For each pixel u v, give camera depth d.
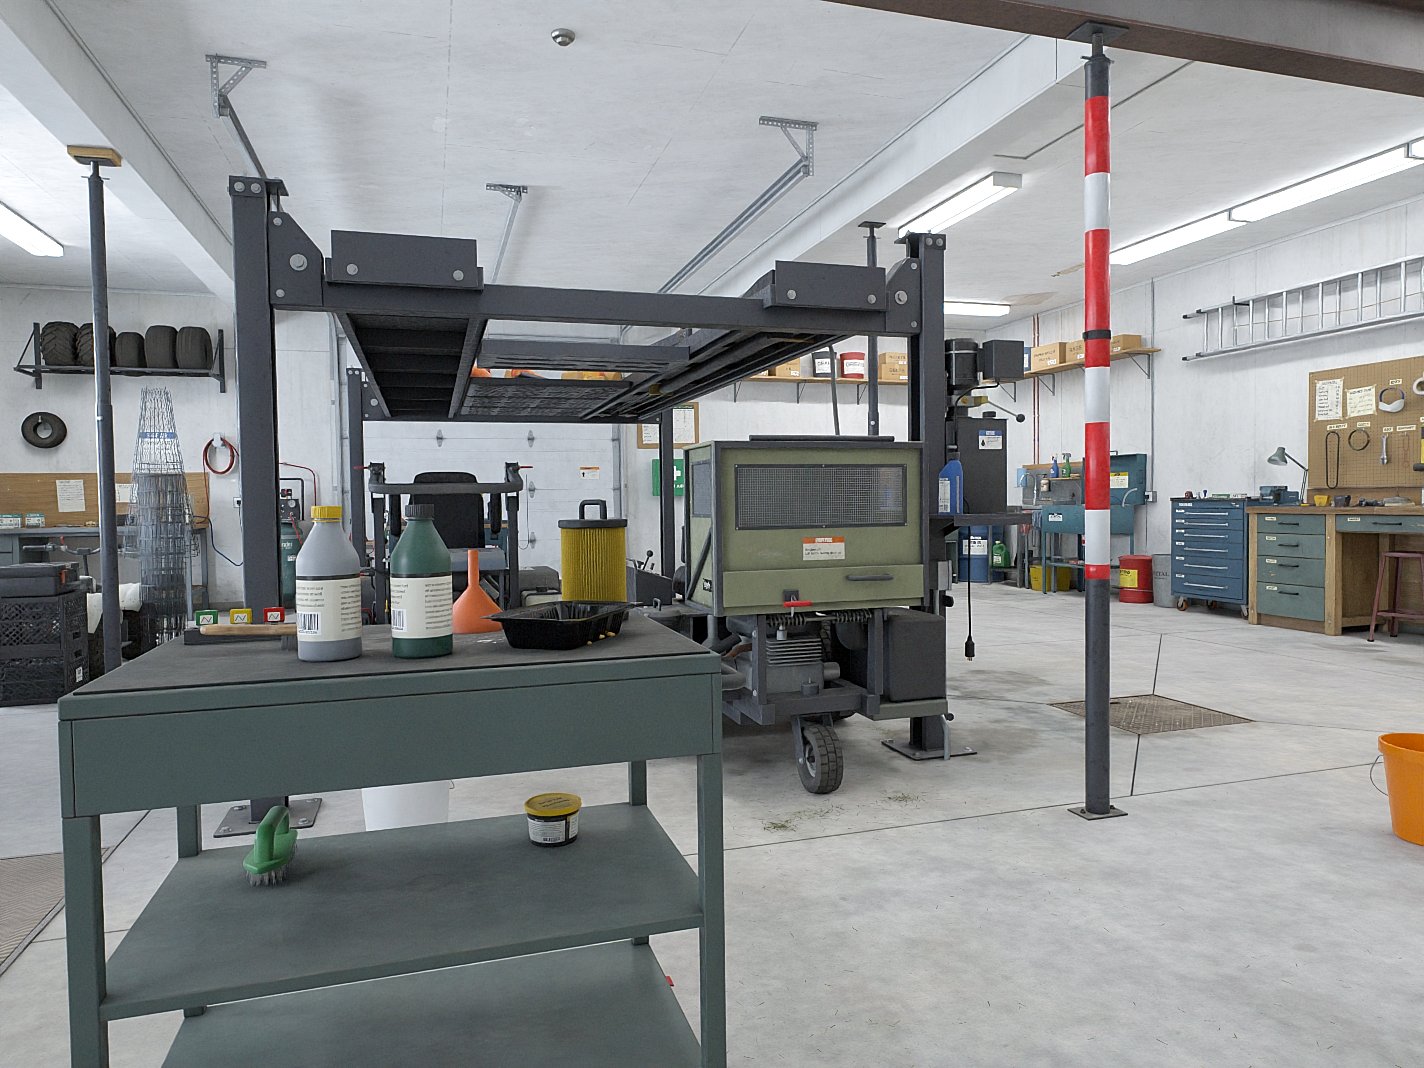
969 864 2.501
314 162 5.442
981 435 3.617
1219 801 2.983
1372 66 3.067
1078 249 7.612
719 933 1.261
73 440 8.409
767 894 2.330
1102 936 2.083
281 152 5.281
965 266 8.122
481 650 1.287
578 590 1.551
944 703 3.312
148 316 8.561
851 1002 1.825
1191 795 3.046
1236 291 7.757
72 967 1.031
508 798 3.115
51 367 7.963
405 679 1.129
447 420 7.012
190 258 6.401
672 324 3.285
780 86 4.527
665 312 3.246
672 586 4.131
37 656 4.706
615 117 4.865
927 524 3.144
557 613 1.462
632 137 5.136
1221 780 3.201
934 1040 1.694
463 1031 1.441
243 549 2.848
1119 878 2.396
